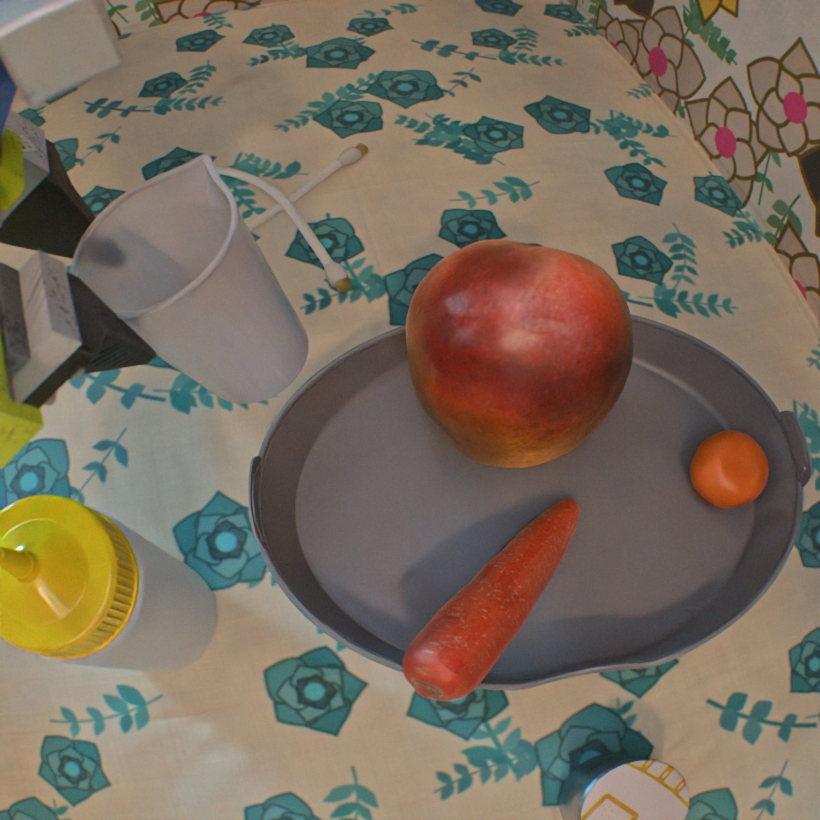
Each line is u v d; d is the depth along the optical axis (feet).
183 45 2.017
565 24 2.127
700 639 1.077
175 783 1.051
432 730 1.122
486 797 1.063
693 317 1.532
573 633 1.201
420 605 1.222
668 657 1.062
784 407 1.432
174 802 1.032
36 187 0.689
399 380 1.425
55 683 1.120
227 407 1.395
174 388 1.412
